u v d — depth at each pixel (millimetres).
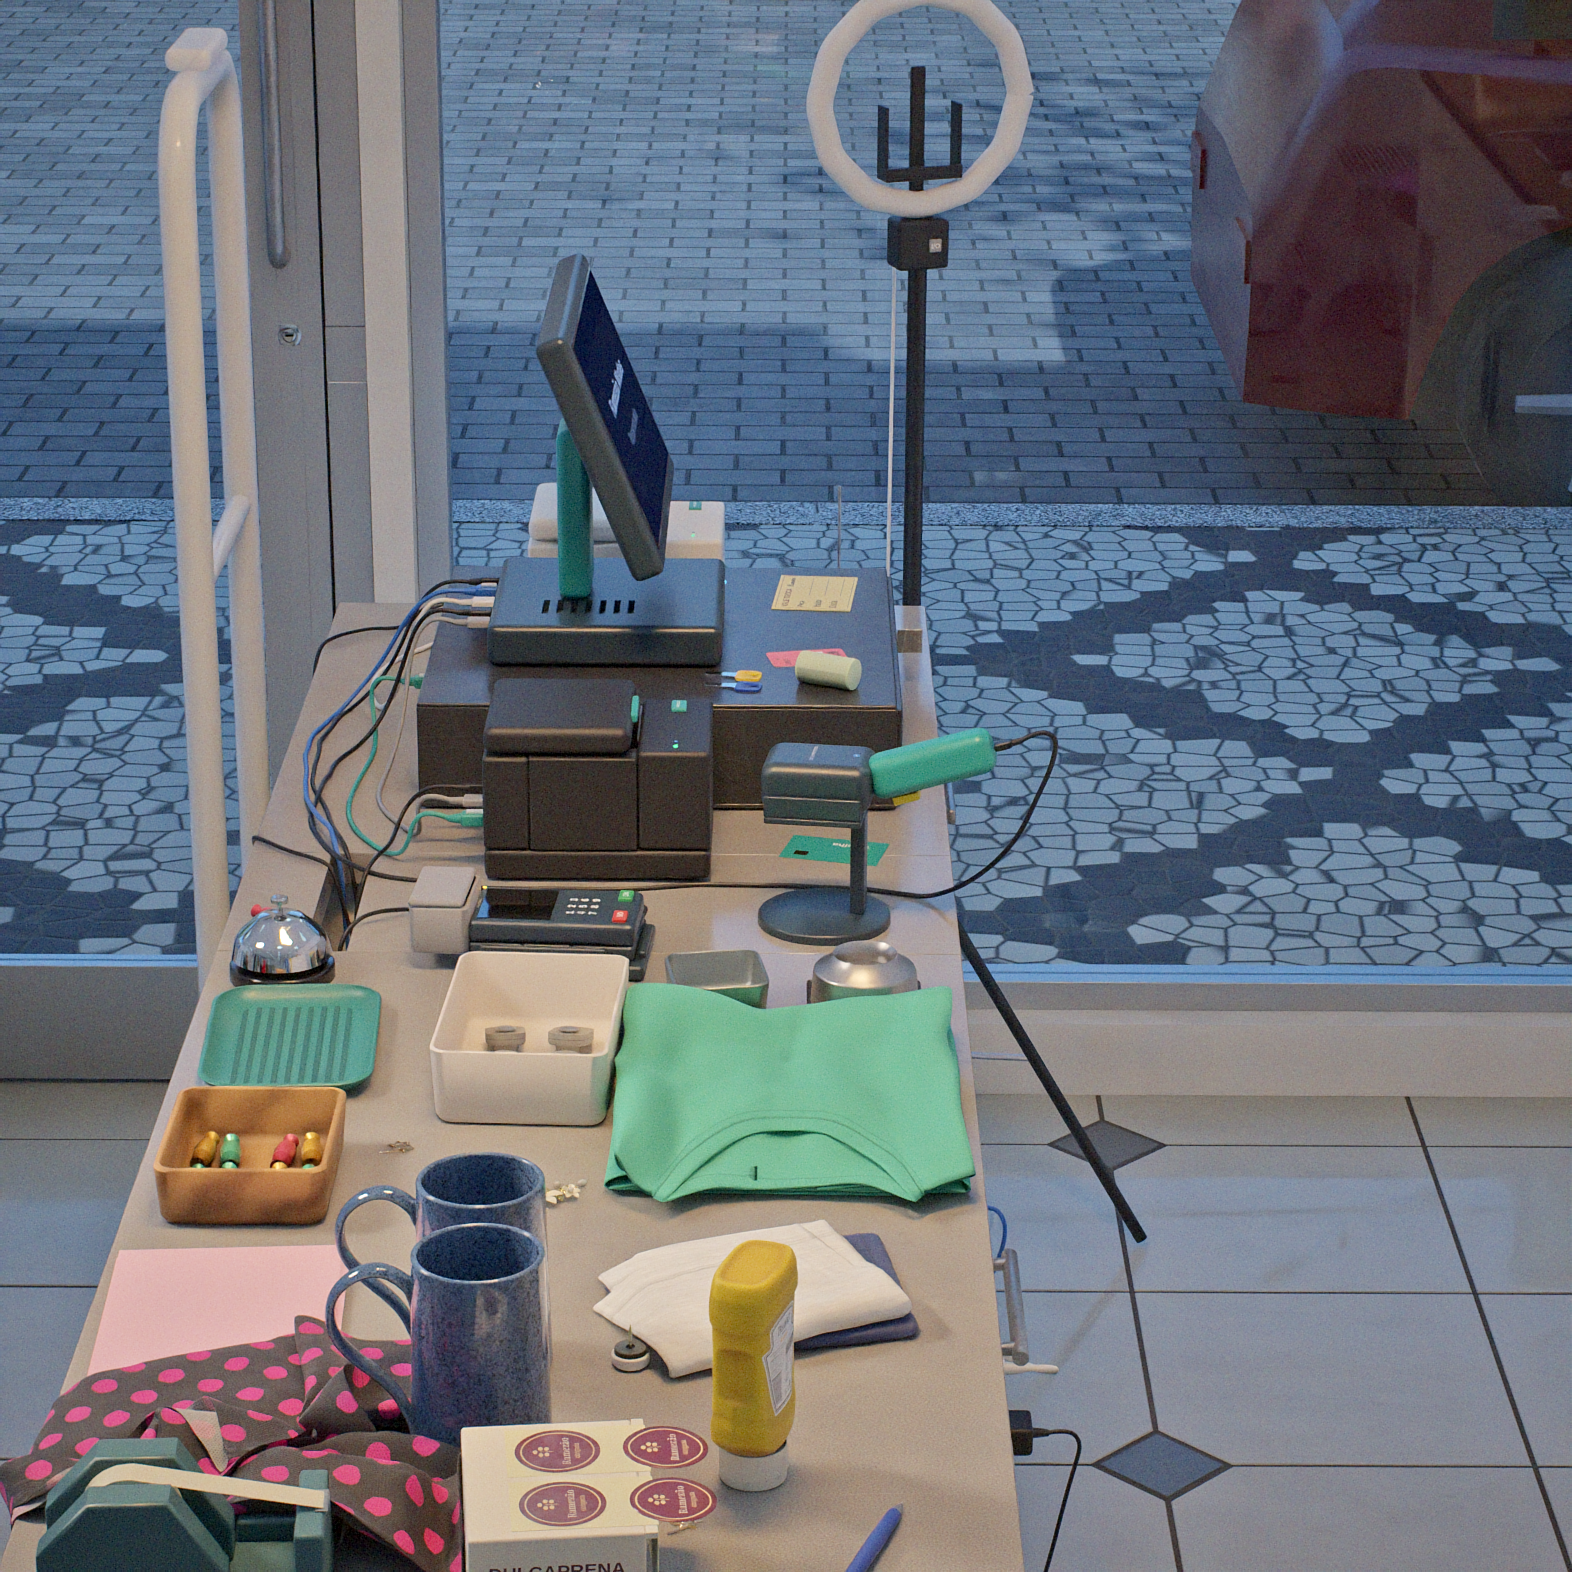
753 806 3510
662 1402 2515
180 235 3370
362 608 4057
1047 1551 4097
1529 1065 5138
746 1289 2350
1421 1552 4100
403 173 4735
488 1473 2293
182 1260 2677
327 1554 2253
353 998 3095
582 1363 2562
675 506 3992
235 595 3798
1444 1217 4826
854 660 3507
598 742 3304
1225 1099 5142
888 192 4328
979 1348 2584
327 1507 2247
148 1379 2506
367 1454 2403
